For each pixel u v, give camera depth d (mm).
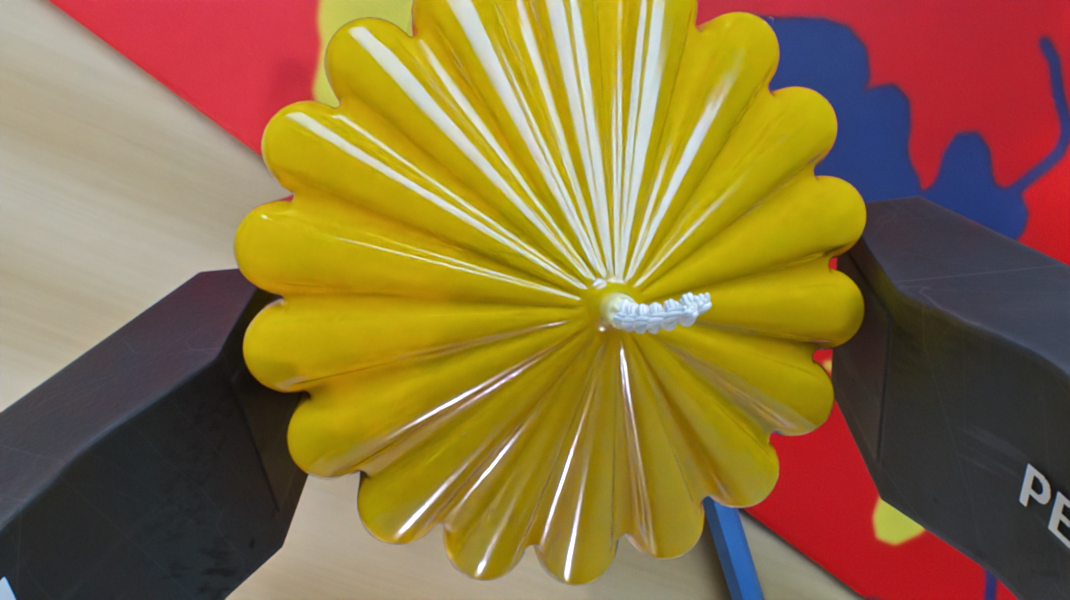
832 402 90
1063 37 210
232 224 187
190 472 86
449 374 74
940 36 205
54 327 184
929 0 203
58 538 74
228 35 179
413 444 80
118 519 80
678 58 78
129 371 86
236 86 181
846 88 203
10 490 72
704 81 79
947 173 210
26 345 183
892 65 204
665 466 81
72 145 179
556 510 83
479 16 76
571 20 76
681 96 78
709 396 79
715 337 77
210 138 183
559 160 72
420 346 74
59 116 178
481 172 72
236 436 90
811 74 201
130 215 183
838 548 220
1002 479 78
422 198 73
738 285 78
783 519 216
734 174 77
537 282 70
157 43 177
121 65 179
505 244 71
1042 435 72
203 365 85
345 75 77
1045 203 216
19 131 177
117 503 80
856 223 87
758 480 88
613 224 70
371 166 74
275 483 98
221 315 94
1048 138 213
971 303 78
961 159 210
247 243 78
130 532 82
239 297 97
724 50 81
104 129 180
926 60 205
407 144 75
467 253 72
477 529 83
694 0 82
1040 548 76
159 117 181
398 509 82
